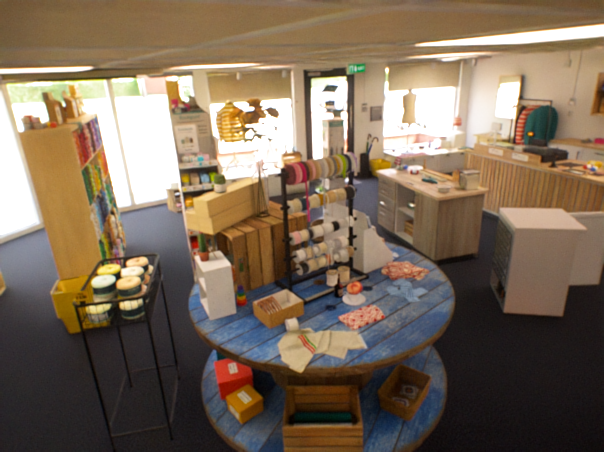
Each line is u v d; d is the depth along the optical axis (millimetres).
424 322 2455
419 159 8415
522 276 3670
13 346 3713
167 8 395
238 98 7655
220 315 2601
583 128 6766
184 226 6427
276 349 2282
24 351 3636
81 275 3992
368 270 3081
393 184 5328
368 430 2605
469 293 4185
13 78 2477
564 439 2553
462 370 3151
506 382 3016
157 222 6662
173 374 3258
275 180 7624
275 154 9141
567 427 2634
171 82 5131
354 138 8640
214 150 4236
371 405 2794
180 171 4422
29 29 512
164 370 3308
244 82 7600
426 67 8609
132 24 504
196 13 436
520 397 2878
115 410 2770
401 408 2633
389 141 10957
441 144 8944
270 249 2917
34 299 4492
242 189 2948
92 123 4730
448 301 2658
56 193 3697
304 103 8080
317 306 2673
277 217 3011
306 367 2132
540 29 897
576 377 3035
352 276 3033
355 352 2226
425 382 2885
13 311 4279
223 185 2808
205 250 2573
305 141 8334
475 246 4829
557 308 3714
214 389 3004
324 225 2798
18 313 4237
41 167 3596
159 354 3500
